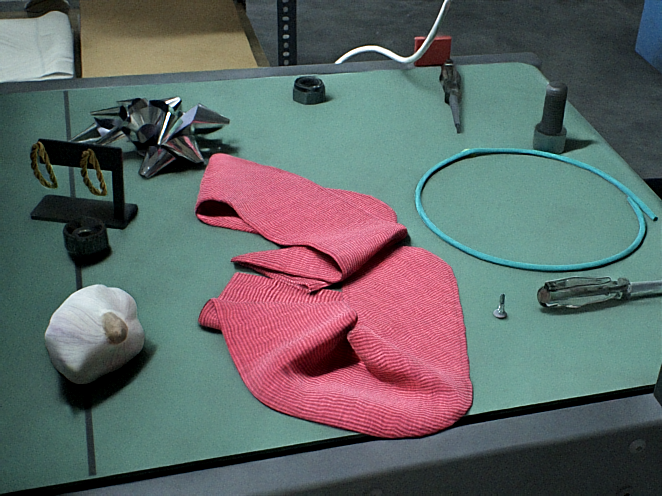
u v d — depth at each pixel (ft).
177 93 3.300
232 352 2.238
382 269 2.552
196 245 2.596
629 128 9.141
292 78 3.459
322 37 10.334
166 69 7.286
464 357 2.292
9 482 1.907
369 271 2.539
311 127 3.175
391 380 2.183
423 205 2.840
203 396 2.139
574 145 3.208
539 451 2.118
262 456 2.279
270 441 2.045
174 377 2.180
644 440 2.207
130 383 2.155
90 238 2.451
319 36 10.349
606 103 9.540
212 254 2.568
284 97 3.335
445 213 2.814
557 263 2.651
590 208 2.895
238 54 7.594
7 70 7.030
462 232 2.740
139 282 2.449
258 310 2.309
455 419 2.127
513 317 2.445
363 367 2.232
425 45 3.239
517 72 3.641
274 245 2.622
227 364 2.228
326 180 2.913
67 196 2.718
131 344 2.150
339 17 10.815
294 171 2.942
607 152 3.190
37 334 2.263
